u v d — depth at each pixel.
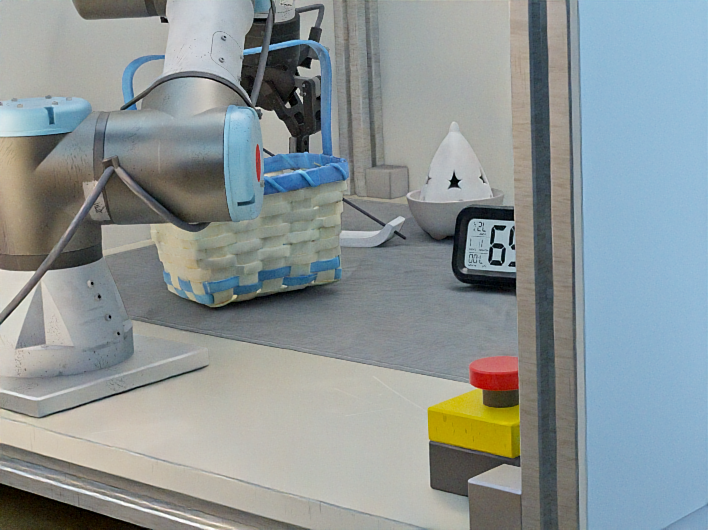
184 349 1.441
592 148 0.943
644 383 1.007
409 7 2.153
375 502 1.108
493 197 1.885
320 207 1.639
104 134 1.364
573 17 0.923
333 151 2.211
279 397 1.348
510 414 1.094
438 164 1.898
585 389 0.963
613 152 0.958
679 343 1.031
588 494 0.975
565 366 0.968
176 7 1.499
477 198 1.890
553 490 1.001
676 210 1.013
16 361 1.375
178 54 1.445
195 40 1.450
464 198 1.884
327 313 1.605
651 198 0.992
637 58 0.966
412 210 1.907
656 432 1.022
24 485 1.343
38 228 1.370
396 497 1.116
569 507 0.984
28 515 3.195
